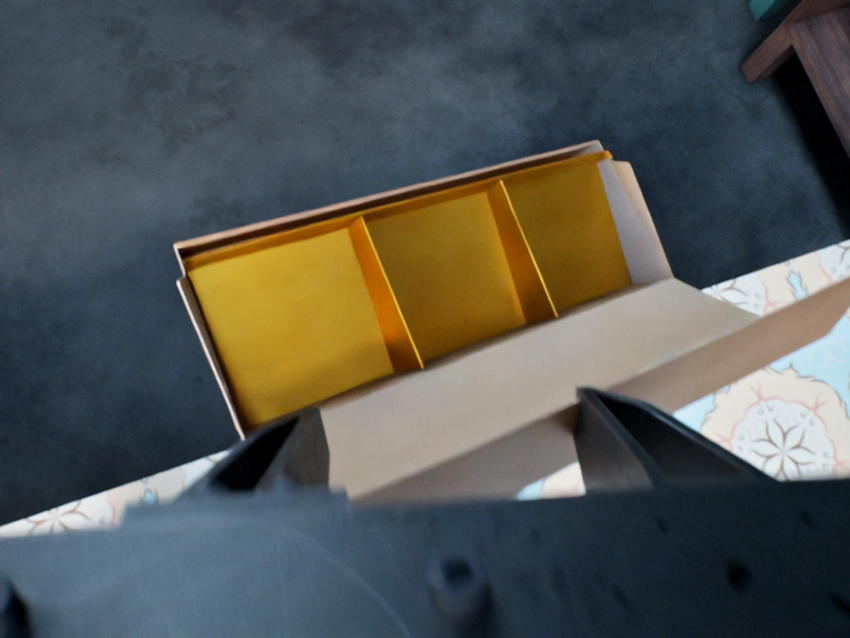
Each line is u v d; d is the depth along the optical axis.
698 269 1.145
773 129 1.201
